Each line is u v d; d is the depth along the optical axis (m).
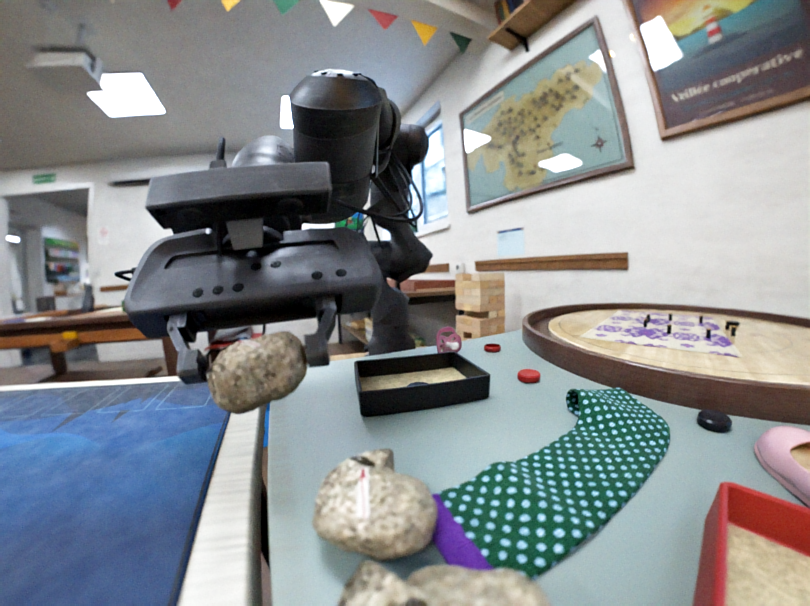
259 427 0.244
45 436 0.143
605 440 0.179
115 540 0.083
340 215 0.320
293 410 0.280
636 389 0.249
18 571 0.050
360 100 0.222
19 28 0.596
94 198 2.164
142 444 0.174
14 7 0.508
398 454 0.205
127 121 1.696
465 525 0.124
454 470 0.181
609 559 0.085
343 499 0.111
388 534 0.093
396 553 0.092
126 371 1.461
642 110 0.699
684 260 0.669
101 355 2.317
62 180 1.933
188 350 0.143
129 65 1.136
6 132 1.156
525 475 0.155
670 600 0.057
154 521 0.104
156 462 0.156
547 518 0.115
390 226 0.736
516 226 1.410
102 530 0.086
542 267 1.264
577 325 0.554
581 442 0.183
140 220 2.477
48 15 0.616
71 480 0.110
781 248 0.401
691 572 0.064
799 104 0.302
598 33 0.731
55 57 0.667
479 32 1.235
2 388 0.206
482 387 0.294
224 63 1.435
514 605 0.054
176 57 1.230
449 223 1.998
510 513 0.128
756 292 0.468
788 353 0.207
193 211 0.141
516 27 1.009
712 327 0.396
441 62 1.727
